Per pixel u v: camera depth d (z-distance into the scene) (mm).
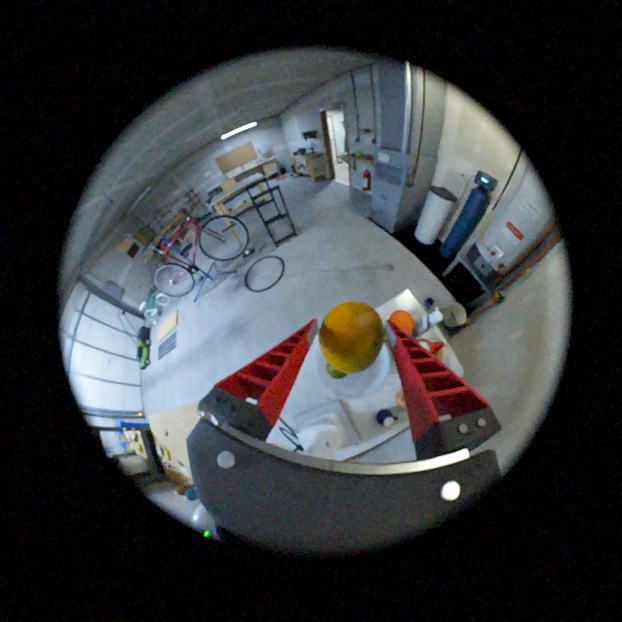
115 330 1344
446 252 1435
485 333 562
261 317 1649
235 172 3836
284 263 1963
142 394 1408
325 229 2142
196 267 1499
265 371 79
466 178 700
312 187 3148
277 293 1755
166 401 1306
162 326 2020
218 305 1892
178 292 2384
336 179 3210
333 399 453
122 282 1849
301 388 491
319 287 1674
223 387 61
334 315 132
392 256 1677
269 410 55
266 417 52
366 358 120
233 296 1898
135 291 2325
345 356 117
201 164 2826
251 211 3165
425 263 1537
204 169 3055
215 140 2348
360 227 2028
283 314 1609
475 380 351
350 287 1596
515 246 399
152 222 3149
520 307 314
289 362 81
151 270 3187
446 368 53
